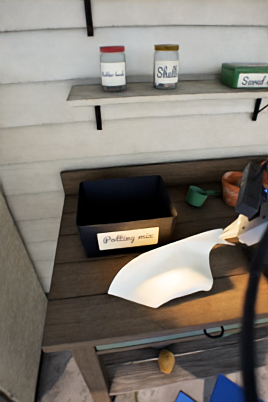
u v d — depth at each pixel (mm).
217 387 606
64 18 693
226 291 642
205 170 1051
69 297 639
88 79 812
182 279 626
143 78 834
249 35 792
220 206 945
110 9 697
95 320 585
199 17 736
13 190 1010
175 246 697
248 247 742
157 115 906
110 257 750
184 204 961
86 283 673
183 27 757
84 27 723
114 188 874
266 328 1150
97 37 741
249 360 87
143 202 919
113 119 906
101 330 564
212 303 615
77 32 727
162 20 728
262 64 740
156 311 601
